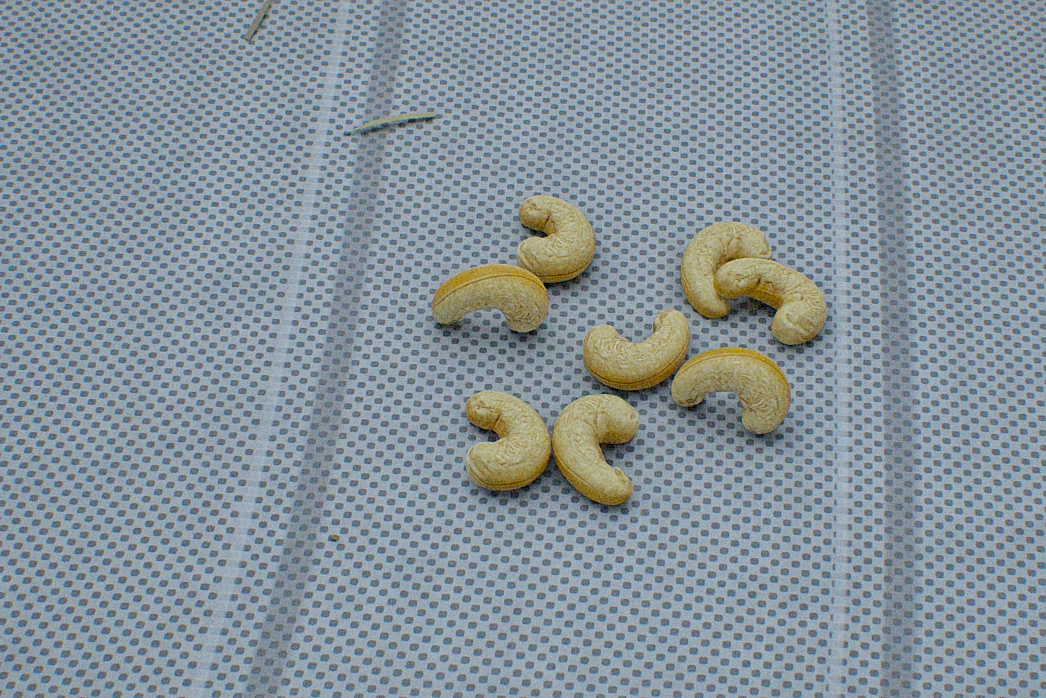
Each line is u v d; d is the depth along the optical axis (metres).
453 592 0.491
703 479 0.513
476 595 0.490
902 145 0.591
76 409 0.526
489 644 0.481
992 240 0.567
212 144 0.590
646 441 0.521
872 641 0.482
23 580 0.492
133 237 0.566
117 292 0.553
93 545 0.499
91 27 0.622
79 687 0.473
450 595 0.490
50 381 0.532
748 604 0.489
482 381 0.533
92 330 0.544
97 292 0.552
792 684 0.475
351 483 0.512
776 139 0.592
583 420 0.511
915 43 0.620
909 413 0.527
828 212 0.573
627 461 0.517
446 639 0.482
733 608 0.488
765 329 0.545
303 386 0.532
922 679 0.476
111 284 0.554
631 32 0.622
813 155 0.588
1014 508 0.507
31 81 0.606
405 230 0.568
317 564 0.496
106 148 0.588
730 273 0.540
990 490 0.511
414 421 0.525
